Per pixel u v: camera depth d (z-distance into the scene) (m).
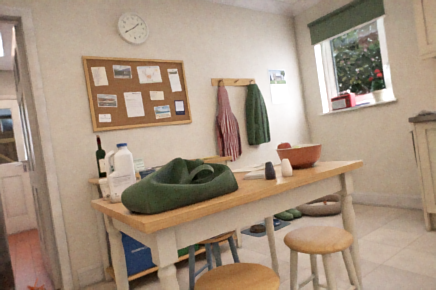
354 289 1.270
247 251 2.400
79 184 2.209
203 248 2.324
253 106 3.094
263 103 3.176
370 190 3.191
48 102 2.132
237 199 0.952
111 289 2.070
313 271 1.406
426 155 2.213
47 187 2.091
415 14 2.371
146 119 2.527
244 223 1.038
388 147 2.979
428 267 1.743
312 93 3.638
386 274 1.735
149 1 2.633
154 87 2.589
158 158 2.577
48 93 2.136
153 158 2.551
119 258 1.316
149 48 2.602
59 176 2.138
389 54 2.859
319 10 3.413
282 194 1.154
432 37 2.305
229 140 2.946
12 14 2.036
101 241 2.200
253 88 3.126
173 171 1.022
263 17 3.432
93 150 2.281
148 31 2.571
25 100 2.158
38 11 2.137
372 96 3.061
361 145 3.209
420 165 2.260
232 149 2.965
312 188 1.258
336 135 3.442
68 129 2.193
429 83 2.620
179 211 0.852
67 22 2.240
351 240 1.189
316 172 1.213
